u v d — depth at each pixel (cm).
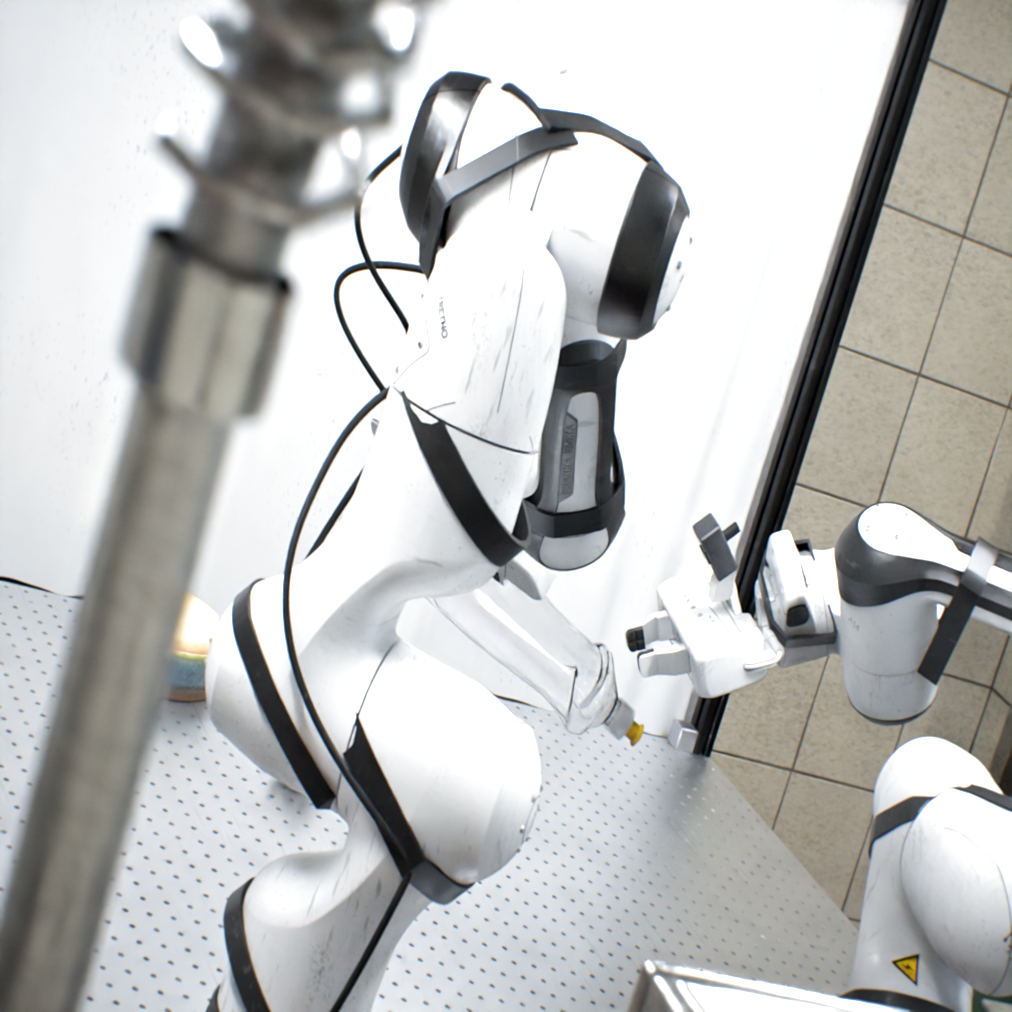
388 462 159.6
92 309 273.6
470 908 251.6
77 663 34.6
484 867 161.6
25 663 259.8
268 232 33.0
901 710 226.1
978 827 185.7
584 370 185.0
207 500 34.3
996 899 181.2
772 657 225.3
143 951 215.1
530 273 157.4
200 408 33.3
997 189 394.7
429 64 282.0
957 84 385.7
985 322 401.6
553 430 189.8
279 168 32.5
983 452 409.5
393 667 162.5
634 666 320.0
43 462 276.8
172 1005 208.9
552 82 175.0
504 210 162.7
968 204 393.4
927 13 304.5
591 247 163.0
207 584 290.0
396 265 193.7
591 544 200.6
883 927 195.6
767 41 300.4
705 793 312.5
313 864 166.9
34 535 278.9
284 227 33.1
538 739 304.6
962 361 402.1
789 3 300.4
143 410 33.9
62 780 34.7
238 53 32.3
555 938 253.8
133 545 34.0
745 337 312.3
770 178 306.6
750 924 279.5
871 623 222.0
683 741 322.9
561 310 159.8
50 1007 35.5
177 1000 210.0
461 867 161.4
